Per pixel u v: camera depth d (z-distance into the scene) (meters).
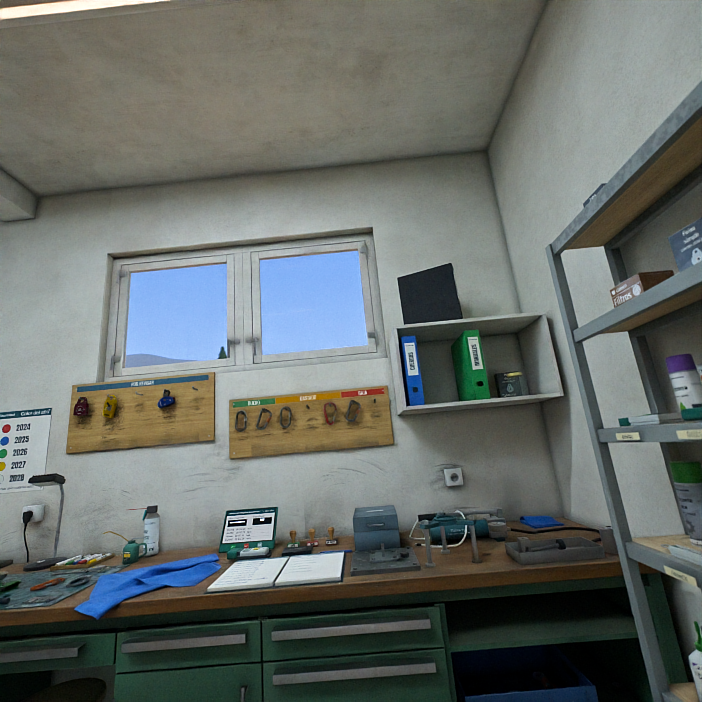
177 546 1.823
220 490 1.879
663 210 1.021
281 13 1.492
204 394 1.988
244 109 1.892
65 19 1.383
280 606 1.185
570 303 1.181
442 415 1.924
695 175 0.902
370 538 1.482
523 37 1.665
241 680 1.116
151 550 1.724
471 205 2.217
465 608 1.366
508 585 1.173
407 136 2.151
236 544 1.642
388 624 1.105
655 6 1.032
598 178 1.326
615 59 1.194
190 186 2.332
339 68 1.729
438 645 1.116
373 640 1.126
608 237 1.198
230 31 1.539
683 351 1.046
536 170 1.740
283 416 1.942
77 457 1.949
